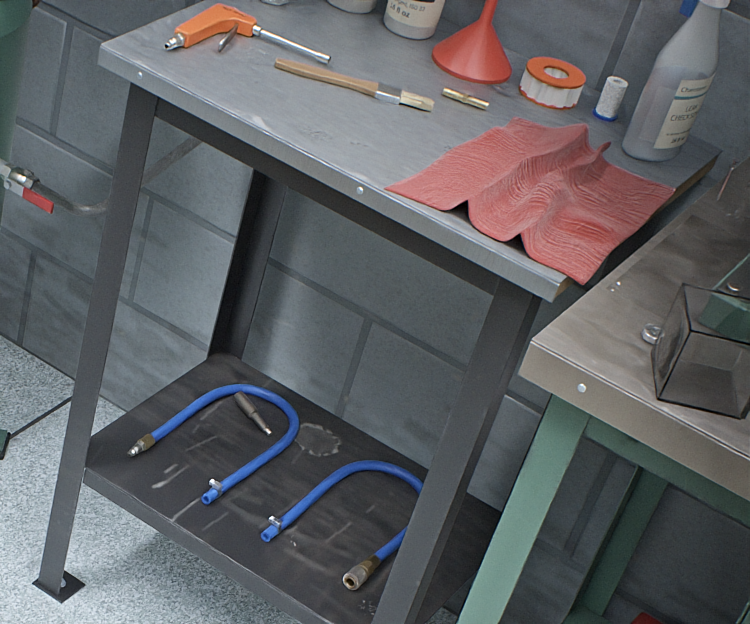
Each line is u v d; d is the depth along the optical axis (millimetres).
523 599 2520
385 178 1817
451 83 2020
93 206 2212
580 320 1574
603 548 2327
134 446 2355
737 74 1977
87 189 2669
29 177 2237
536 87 2014
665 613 2379
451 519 2011
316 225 2436
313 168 1836
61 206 2219
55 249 2771
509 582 1716
